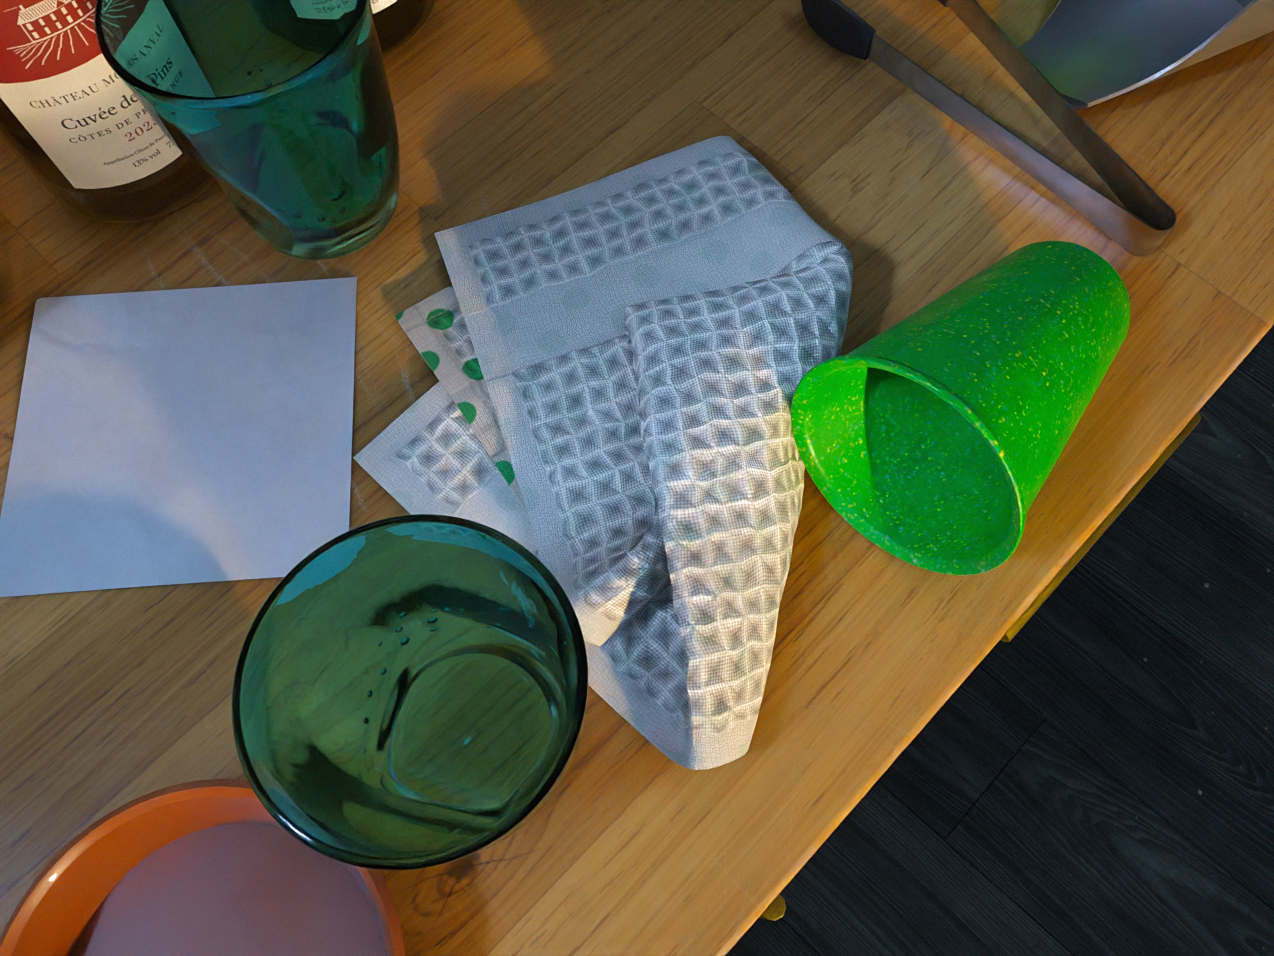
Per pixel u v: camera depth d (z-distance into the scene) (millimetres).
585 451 356
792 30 440
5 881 318
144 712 336
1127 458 366
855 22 417
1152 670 1239
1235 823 1174
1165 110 423
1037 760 1202
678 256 385
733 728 311
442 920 313
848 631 344
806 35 439
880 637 343
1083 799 1185
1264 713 1219
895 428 364
